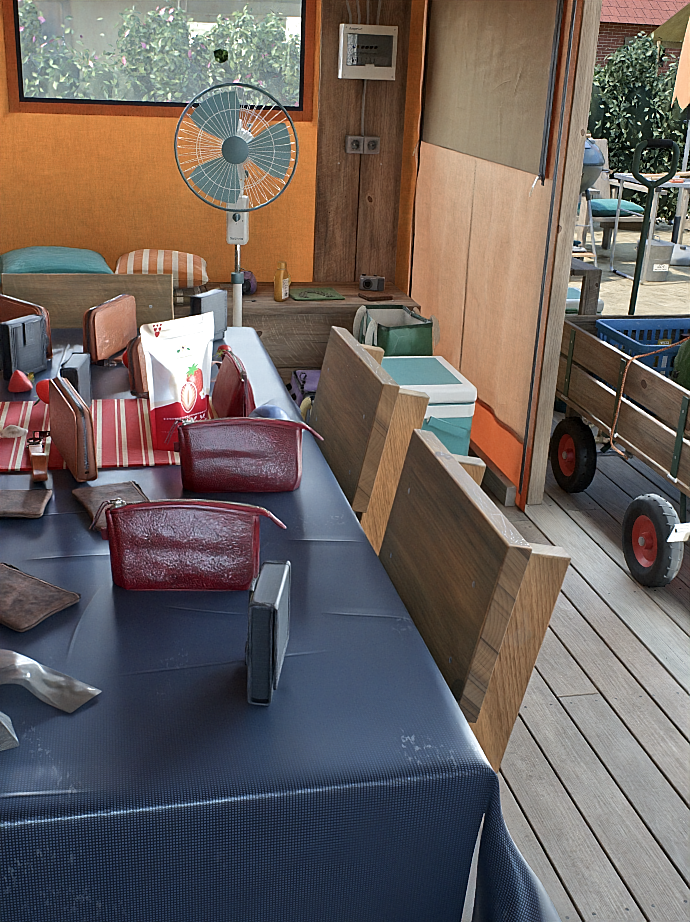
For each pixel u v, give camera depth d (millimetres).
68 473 1520
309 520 1398
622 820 2015
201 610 1163
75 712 974
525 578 1175
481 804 937
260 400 1874
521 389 3365
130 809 855
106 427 1699
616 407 3115
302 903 925
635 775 2145
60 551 1284
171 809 862
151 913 890
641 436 2981
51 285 2358
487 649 1162
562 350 3485
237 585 1204
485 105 3535
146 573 1191
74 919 874
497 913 942
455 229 3957
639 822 2012
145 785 877
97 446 1616
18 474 1508
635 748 2231
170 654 1075
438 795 917
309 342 4060
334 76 4167
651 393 2917
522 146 3235
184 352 1592
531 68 3145
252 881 902
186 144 4188
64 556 1272
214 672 1047
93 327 2014
